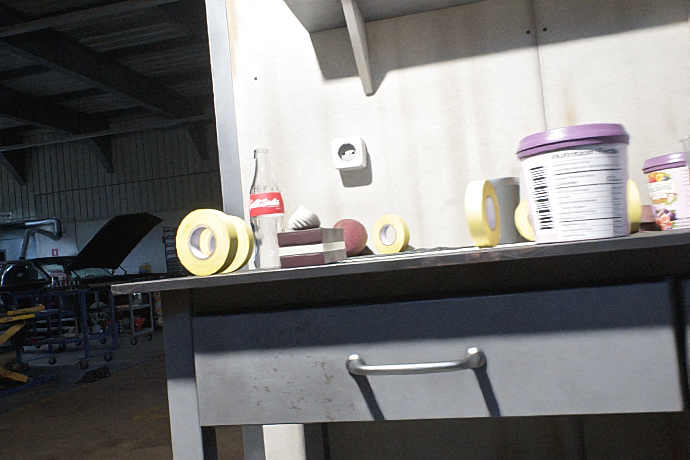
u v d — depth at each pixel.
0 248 17.648
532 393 0.582
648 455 1.089
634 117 1.108
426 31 1.199
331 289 0.650
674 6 1.097
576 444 1.117
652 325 0.560
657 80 1.100
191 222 0.710
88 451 3.071
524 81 1.154
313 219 0.655
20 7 8.458
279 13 1.272
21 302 9.700
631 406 0.562
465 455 1.162
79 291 5.917
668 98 1.095
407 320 0.612
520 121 1.154
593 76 1.126
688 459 1.074
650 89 1.103
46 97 12.574
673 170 0.864
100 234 9.798
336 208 1.233
